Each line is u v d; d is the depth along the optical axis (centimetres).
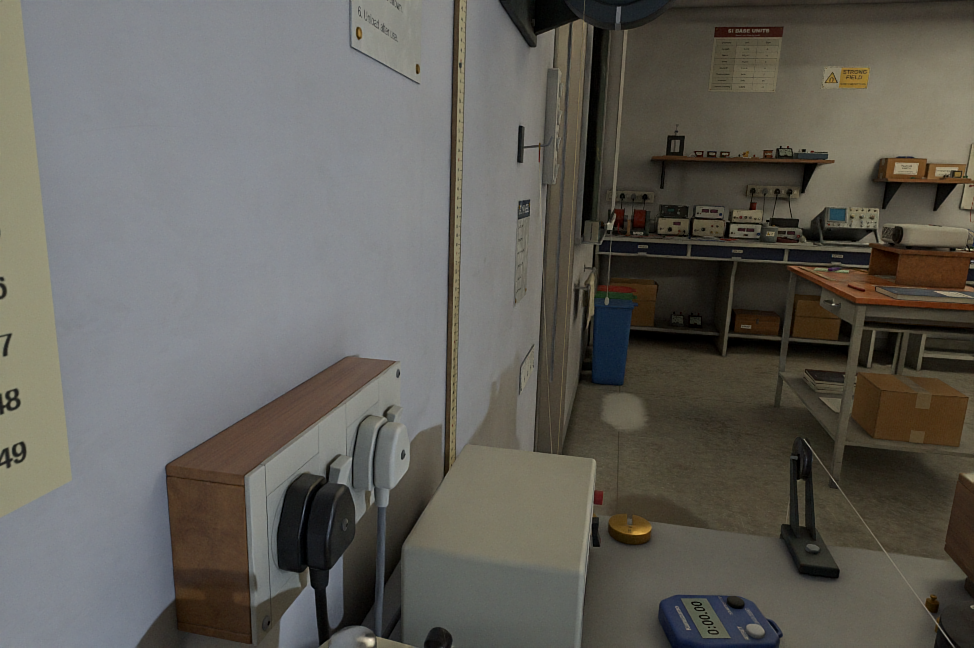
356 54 43.3
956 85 441.3
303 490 29.6
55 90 20.9
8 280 11.2
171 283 27.0
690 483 254.4
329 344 42.5
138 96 24.4
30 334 11.7
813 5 449.9
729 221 489.0
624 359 374.3
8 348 11.3
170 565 28.3
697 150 484.1
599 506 233.7
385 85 48.8
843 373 323.7
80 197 22.2
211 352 30.0
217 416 30.9
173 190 26.7
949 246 270.5
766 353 465.9
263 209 33.5
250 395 33.6
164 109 25.8
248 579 27.7
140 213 25.0
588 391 365.8
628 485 251.0
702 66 472.2
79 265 22.3
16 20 11.0
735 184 483.1
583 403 345.1
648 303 483.7
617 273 514.3
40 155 20.5
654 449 286.7
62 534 22.5
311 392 37.4
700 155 468.5
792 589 53.7
